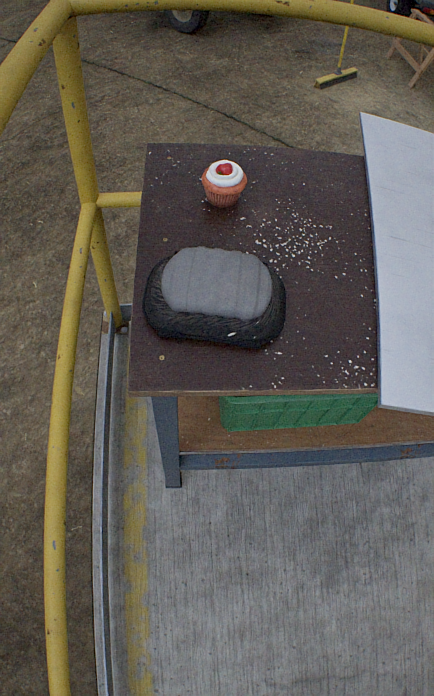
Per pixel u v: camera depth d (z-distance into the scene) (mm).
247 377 633
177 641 1150
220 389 622
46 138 2878
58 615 649
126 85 3228
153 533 1283
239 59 3544
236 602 1213
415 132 916
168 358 635
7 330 2207
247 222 753
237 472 1381
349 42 4012
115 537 1267
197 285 607
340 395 985
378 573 1270
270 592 1232
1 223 2509
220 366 636
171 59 3471
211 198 747
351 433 1184
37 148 2826
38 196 2617
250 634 1174
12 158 2774
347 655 1154
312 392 640
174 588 1218
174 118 3035
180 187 778
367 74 3667
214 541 1287
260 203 775
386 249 737
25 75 444
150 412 1440
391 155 859
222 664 1128
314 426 1185
